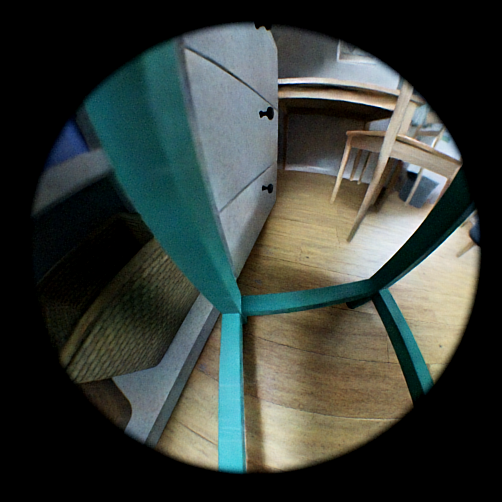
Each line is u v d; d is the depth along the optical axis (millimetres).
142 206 60
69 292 144
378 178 310
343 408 150
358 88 338
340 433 114
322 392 185
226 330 197
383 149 254
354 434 104
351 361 220
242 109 166
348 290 228
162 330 183
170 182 53
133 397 125
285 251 498
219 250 121
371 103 370
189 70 64
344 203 775
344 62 471
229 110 140
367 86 303
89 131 118
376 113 567
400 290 319
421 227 121
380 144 267
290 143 1231
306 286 387
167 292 185
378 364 196
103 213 227
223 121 138
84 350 61
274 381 217
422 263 375
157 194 56
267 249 512
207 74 81
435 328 197
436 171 205
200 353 266
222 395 126
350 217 650
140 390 138
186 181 60
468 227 539
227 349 175
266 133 305
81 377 51
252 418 162
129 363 114
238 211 261
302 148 1227
